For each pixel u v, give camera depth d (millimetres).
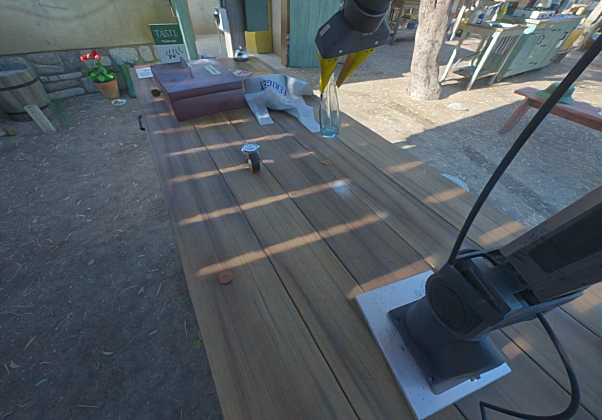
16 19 2363
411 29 6017
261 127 725
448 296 220
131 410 927
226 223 452
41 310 1177
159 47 850
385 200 513
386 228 458
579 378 296
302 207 489
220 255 402
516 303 170
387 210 492
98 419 905
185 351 1073
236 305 344
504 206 1832
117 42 2846
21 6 2329
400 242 435
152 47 3052
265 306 345
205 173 557
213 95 737
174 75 766
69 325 1133
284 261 398
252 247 416
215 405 946
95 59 2860
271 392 275
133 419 909
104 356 1049
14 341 1078
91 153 2130
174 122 727
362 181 557
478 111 3103
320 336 319
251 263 393
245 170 570
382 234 447
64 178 1878
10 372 998
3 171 1910
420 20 2818
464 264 200
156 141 647
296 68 4121
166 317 1173
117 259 1390
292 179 553
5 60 2496
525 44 3558
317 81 3700
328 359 301
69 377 993
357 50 401
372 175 575
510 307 168
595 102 3482
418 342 295
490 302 180
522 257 169
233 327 323
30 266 1339
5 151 2103
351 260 404
